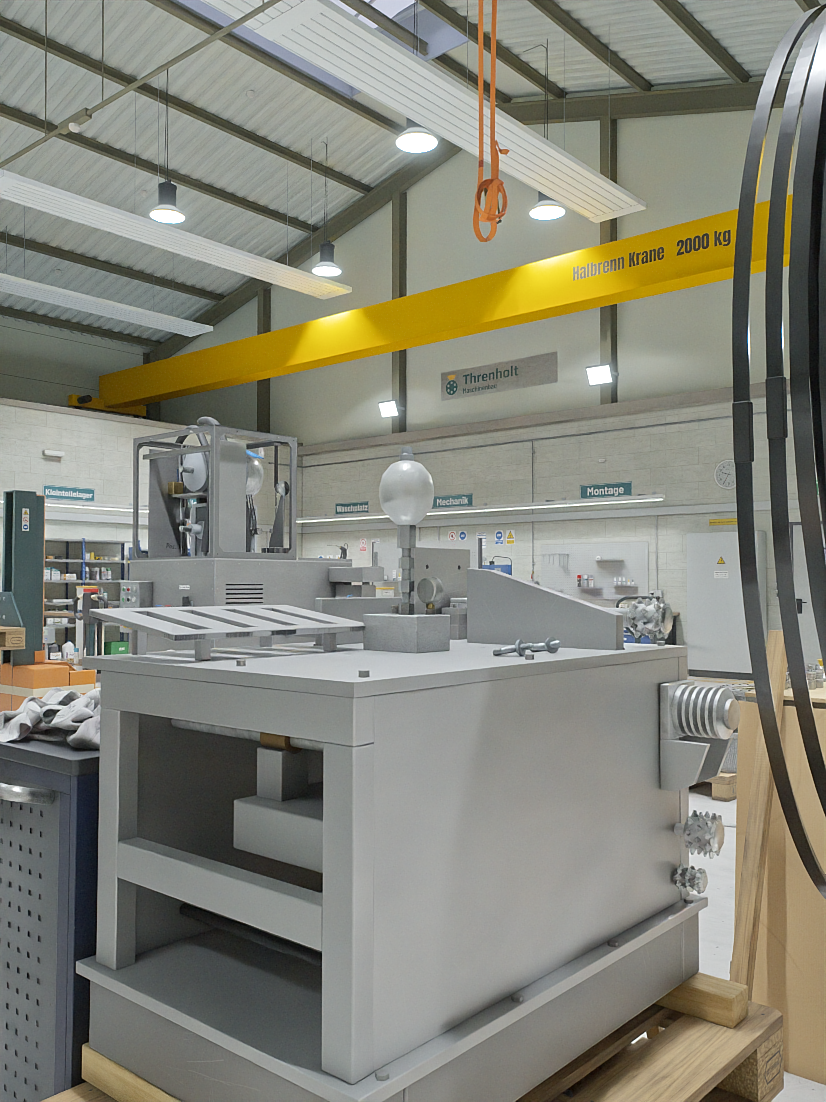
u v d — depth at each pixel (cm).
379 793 129.7
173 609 181.2
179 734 175.6
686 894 198.8
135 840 162.4
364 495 1798.2
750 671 1278.6
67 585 1527.4
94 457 1567.9
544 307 1350.1
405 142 1118.8
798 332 112.2
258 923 137.5
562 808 164.2
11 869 184.2
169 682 153.2
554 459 1523.9
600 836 173.5
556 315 1375.6
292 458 532.6
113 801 162.9
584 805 169.6
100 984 160.3
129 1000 158.2
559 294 1334.2
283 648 192.1
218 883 143.8
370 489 1788.4
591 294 1300.6
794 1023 254.7
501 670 151.2
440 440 1679.6
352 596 541.9
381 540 1766.8
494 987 148.5
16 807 183.6
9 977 183.4
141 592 519.7
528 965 155.5
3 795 169.4
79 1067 168.5
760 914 263.2
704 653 1321.1
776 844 262.4
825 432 110.9
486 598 207.9
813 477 112.3
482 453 1618.4
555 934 161.7
